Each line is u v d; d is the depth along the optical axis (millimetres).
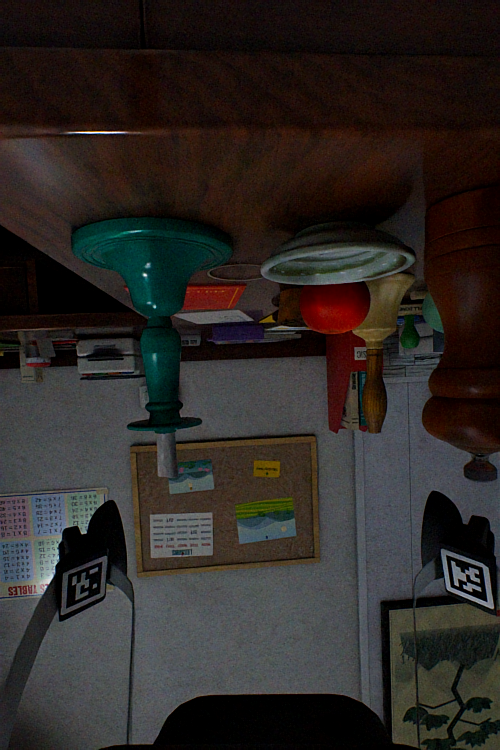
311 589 1459
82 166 164
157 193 192
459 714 1513
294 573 1450
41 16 156
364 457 1439
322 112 147
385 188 197
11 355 1320
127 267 251
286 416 1420
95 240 229
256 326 833
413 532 1468
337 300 330
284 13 163
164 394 266
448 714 1509
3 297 776
